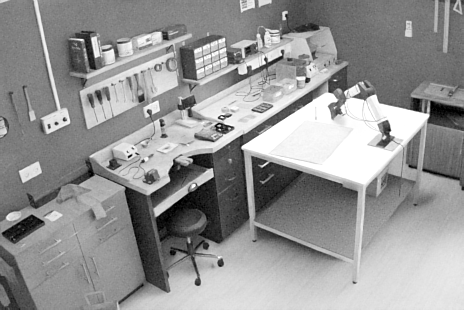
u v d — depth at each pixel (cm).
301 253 373.2
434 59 446.9
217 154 355.5
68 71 305.1
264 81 459.1
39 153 301.5
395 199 384.3
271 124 402.1
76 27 301.4
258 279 351.9
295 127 373.7
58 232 277.4
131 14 334.5
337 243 344.1
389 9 455.1
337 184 413.6
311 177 428.0
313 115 390.4
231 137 358.8
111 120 343.6
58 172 316.7
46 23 283.2
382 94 500.9
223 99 429.3
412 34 450.9
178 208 406.7
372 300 319.2
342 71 503.3
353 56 504.0
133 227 335.7
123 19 330.1
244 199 397.7
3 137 277.9
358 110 391.5
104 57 307.1
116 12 323.8
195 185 340.4
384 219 362.6
